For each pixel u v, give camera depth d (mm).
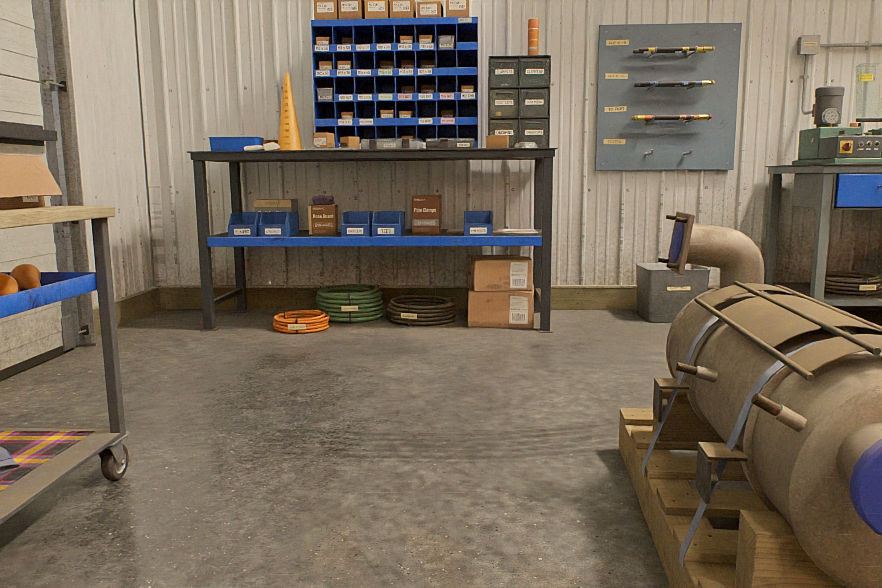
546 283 3692
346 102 3952
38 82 3144
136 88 4188
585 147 4179
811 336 1290
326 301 4003
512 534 1620
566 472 1958
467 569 1476
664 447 1824
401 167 4272
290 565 1496
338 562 1507
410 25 3816
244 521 1690
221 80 4240
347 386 2785
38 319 3133
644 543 1574
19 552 1553
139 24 4175
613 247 4287
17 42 2981
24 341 3031
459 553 1539
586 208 4256
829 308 1431
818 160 3640
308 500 1799
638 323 3935
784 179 4169
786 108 4084
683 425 1821
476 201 4283
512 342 3506
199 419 2413
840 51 4034
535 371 2979
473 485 1880
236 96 4252
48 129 3194
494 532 1630
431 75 3833
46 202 3190
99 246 1807
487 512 1727
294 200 4104
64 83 3262
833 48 4034
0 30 2874
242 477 1941
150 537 1617
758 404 1057
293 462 2041
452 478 1925
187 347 3452
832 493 1009
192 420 2403
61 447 1787
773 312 1400
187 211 4381
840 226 4193
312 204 4337
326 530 1645
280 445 2172
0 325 2882
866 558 1020
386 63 3982
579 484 1881
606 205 4246
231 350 3385
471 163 4242
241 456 2088
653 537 1579
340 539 1603
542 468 1986
